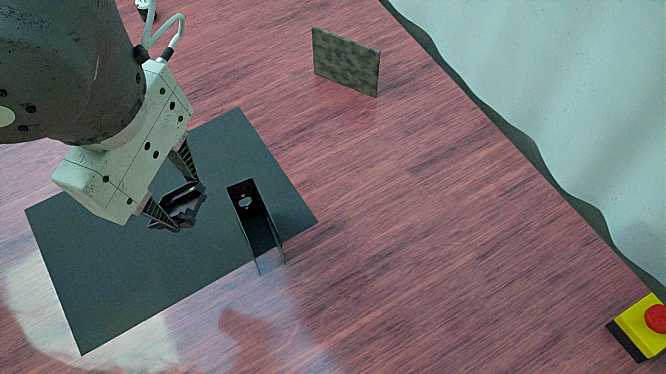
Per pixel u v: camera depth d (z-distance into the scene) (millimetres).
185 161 606
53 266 904
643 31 685
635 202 843
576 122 869
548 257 904
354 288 880
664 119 738
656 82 705
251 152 1013
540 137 996
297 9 1201
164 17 1192
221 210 953
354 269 896
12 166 1003
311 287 882
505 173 985
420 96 1076
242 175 988
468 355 826
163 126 532
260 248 917
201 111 1062
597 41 775
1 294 881
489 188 970
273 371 817
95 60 355
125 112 430
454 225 935
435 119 1047
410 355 827
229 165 999
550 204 953
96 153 472
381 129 1037
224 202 961
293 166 997
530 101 964
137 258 910
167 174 991
